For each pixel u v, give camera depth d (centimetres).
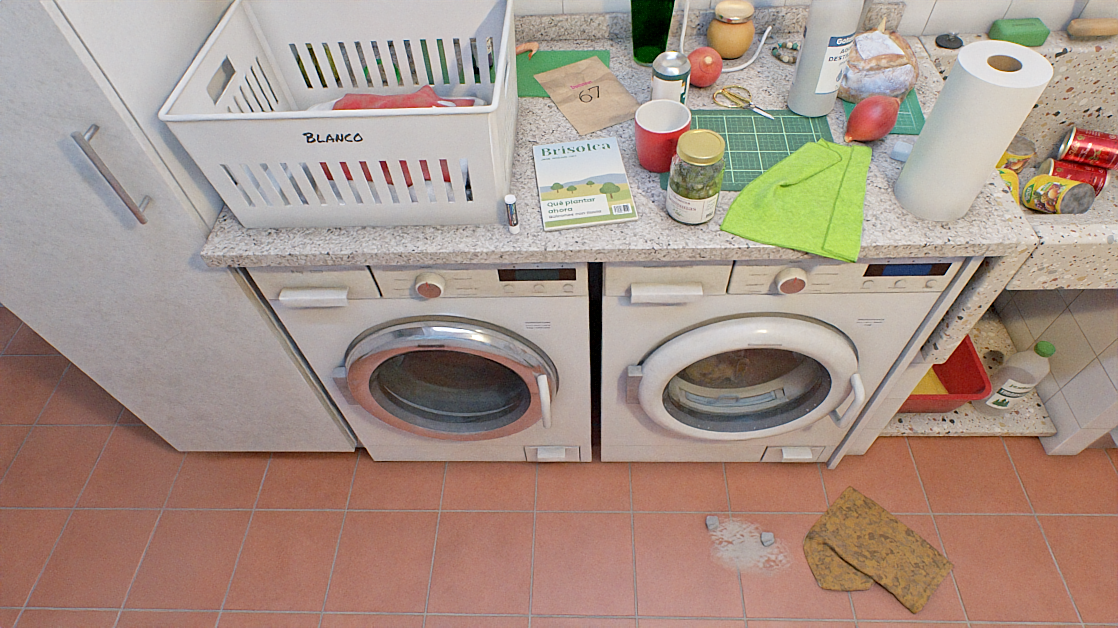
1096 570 149.6
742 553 155.7
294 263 101.6
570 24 131.5
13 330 210.3
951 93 85.1
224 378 138.3
